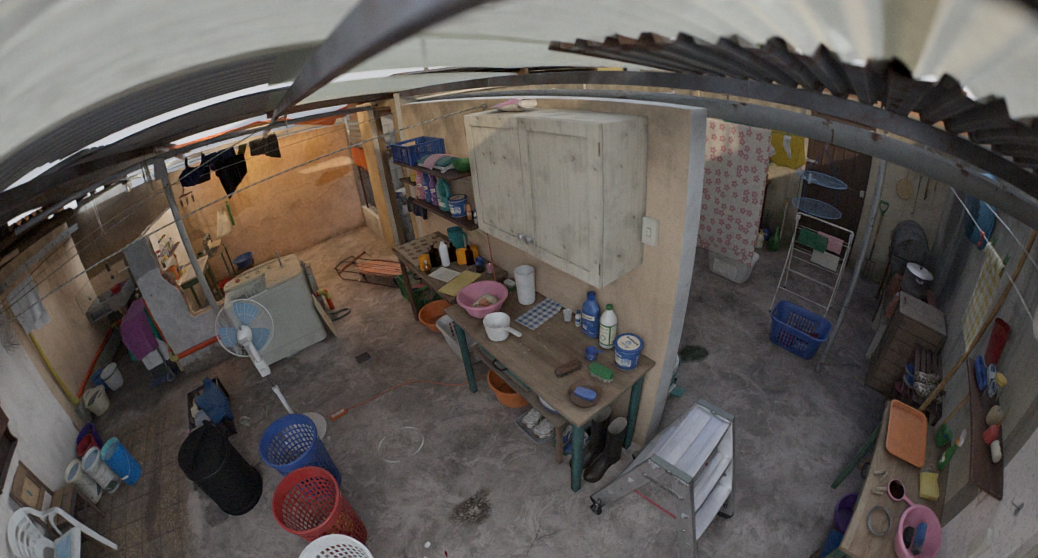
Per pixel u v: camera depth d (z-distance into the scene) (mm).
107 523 1243
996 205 456
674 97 1409
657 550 1588
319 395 2798
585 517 1840
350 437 2426
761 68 751
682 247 1479
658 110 1294
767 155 2398
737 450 2036
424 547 1721
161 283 2588
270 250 5211
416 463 2241
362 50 345
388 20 266
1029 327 452
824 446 1854
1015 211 386
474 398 2727
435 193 2938
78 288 2709
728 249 3041
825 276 3584
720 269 3805
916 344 1645
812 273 3673
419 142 3000
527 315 2275
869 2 170
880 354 2005
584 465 2119
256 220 4898
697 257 4230
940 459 821
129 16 149
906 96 437
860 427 1866
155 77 379
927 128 535
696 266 4056
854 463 1426
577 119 1311
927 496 740
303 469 1649
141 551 1204
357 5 310
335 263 4971
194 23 247
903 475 898
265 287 3143
